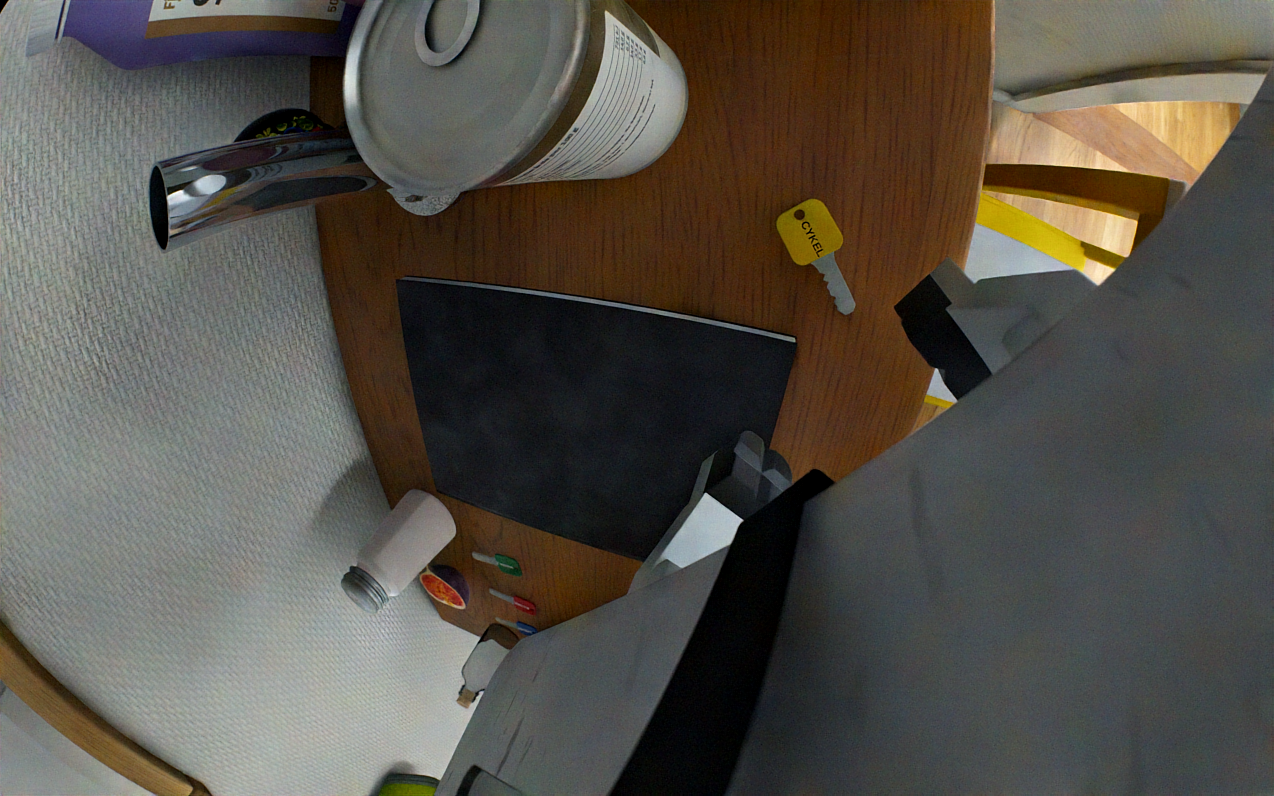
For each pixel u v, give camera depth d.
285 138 0.101
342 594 0.337
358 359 0.288
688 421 0.219
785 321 0.189
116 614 0.109
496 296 0.215
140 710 0.104
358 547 0.358
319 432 0.299
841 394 0.198
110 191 0.084
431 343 0.244
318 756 0.277
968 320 0.051
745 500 0.092
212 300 0.181
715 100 0.149
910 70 0.116
